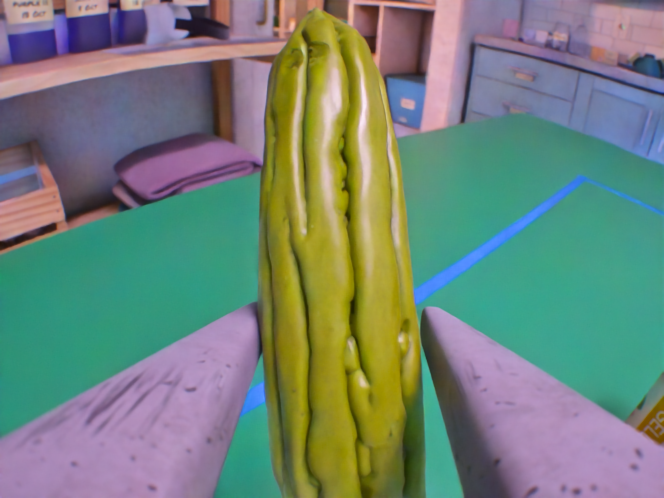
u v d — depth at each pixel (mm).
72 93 739
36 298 322
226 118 984
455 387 67
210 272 377
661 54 1421
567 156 786
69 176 812
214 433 57
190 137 867
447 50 1619
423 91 2103
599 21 1570
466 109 1845
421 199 539
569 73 1322
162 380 61
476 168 660
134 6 652
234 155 777
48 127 732
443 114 1754
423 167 644
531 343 314
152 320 316
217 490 202
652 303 362
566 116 1395
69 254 386
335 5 2753
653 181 724
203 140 845
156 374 63
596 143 931
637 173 756
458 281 385
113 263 378
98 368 267
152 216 463
